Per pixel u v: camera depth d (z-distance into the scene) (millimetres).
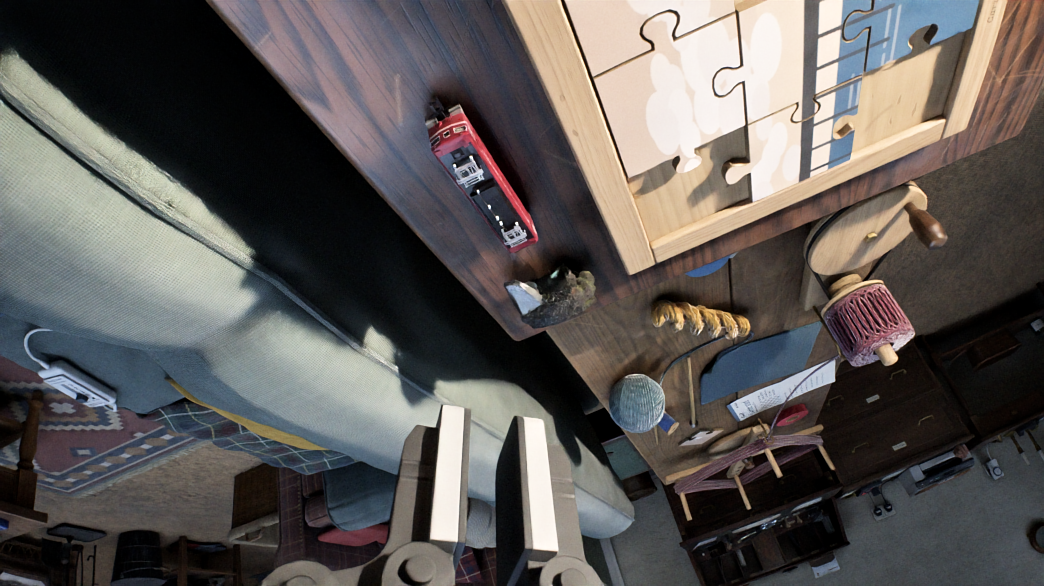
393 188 274
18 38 178
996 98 340
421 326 499
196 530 2975
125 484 2274
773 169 327
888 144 337
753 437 1080
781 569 3295
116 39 246
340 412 413
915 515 3412
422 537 100
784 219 395
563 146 282
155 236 250
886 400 3344
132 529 2735
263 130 375
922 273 2711
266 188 333
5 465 1868
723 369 835
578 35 221
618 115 262
